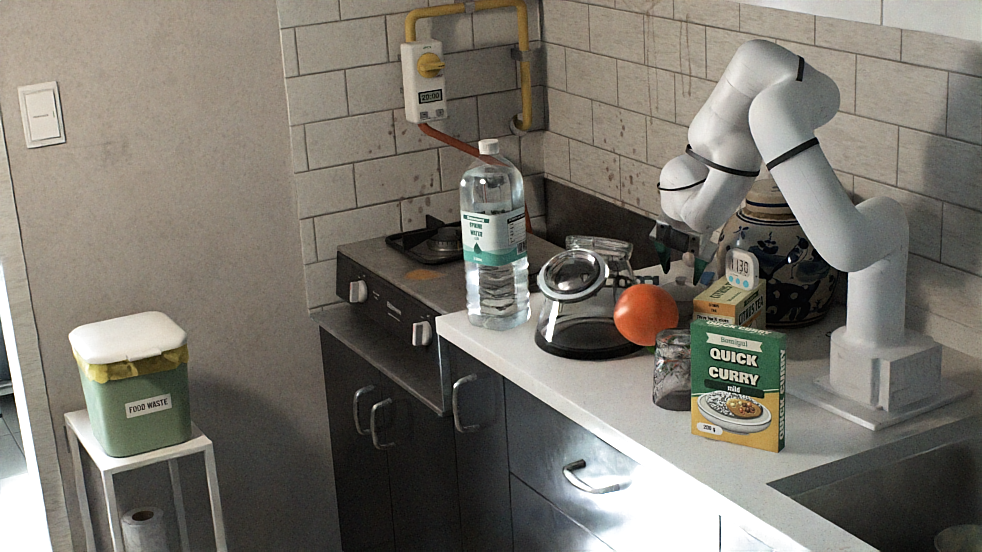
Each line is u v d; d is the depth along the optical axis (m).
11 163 2.750
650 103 2.862
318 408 3.200
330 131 3.027
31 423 2.896
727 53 2.609
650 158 2.902
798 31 2.425
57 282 2.853
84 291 2.884
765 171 2.582
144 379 2.658
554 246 2.983
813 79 2.001
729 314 2.216
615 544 2.157
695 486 1.890
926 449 1.990
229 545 3.187
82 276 2.874
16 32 2.691
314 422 3.204
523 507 2.414
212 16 2.856
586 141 3.107
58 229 2.826
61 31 2.728
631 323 2.218
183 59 2.852
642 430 2.037
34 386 2.879
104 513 3.030
